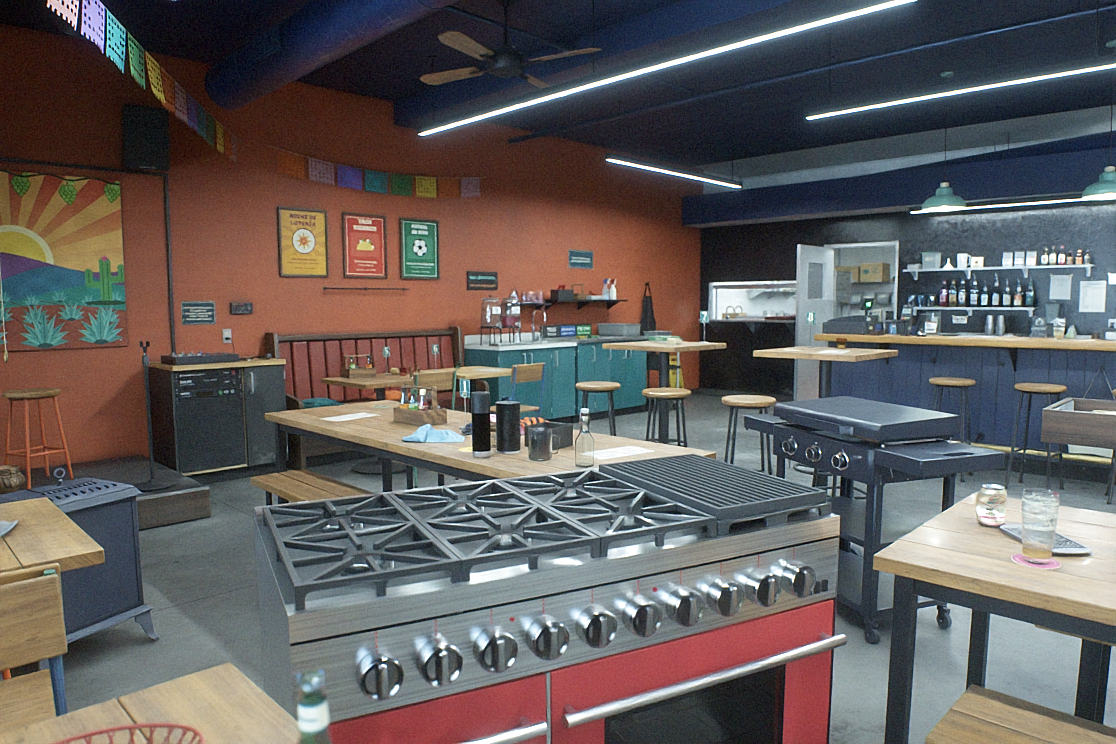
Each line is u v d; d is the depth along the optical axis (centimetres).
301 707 69.4
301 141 645.8
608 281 919.0
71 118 520.6
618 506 165.3
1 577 133.1
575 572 140.0
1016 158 747.2
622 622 146.1
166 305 576.4
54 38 508.8
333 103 664.5
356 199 687.7
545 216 860.0
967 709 159.0
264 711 106.5
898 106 724.0
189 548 408.0
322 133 659.1
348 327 690.9
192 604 330.4
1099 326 744.6
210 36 525.3
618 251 955.2
